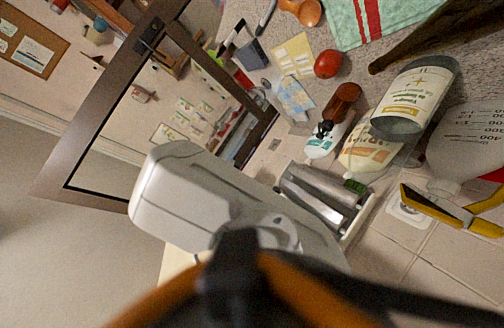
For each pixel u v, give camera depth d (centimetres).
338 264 9.1
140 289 87.7
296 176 60.9
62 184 58.9
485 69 16.7
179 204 6.6
